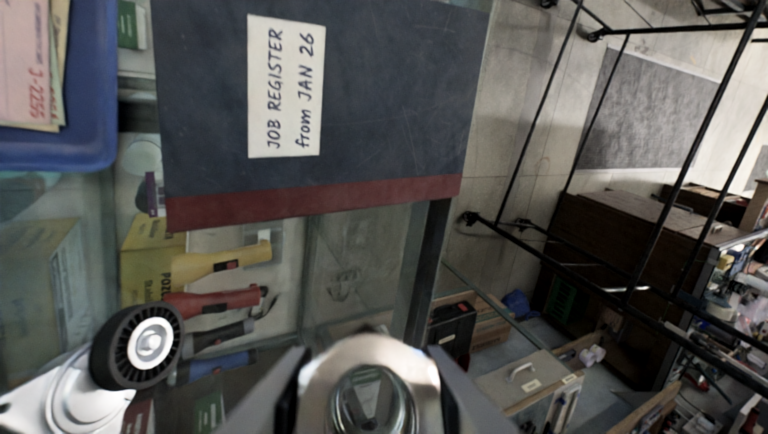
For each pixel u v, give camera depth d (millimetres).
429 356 86
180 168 241
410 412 71
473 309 1445
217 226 268
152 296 607
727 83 1005
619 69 2112
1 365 272
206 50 228
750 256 1721
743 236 1693
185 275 493
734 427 1484
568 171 2162
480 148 1720
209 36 227
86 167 216
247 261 541
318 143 286
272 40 246
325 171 297
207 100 237
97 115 226
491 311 1943
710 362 919
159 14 211
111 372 221
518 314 2122
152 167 542
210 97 237
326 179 299
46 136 216
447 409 62
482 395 64
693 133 2917
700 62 2611
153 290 605
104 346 230
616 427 1299
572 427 1541
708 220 1313
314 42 261
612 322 1928
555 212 1840
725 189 1289
